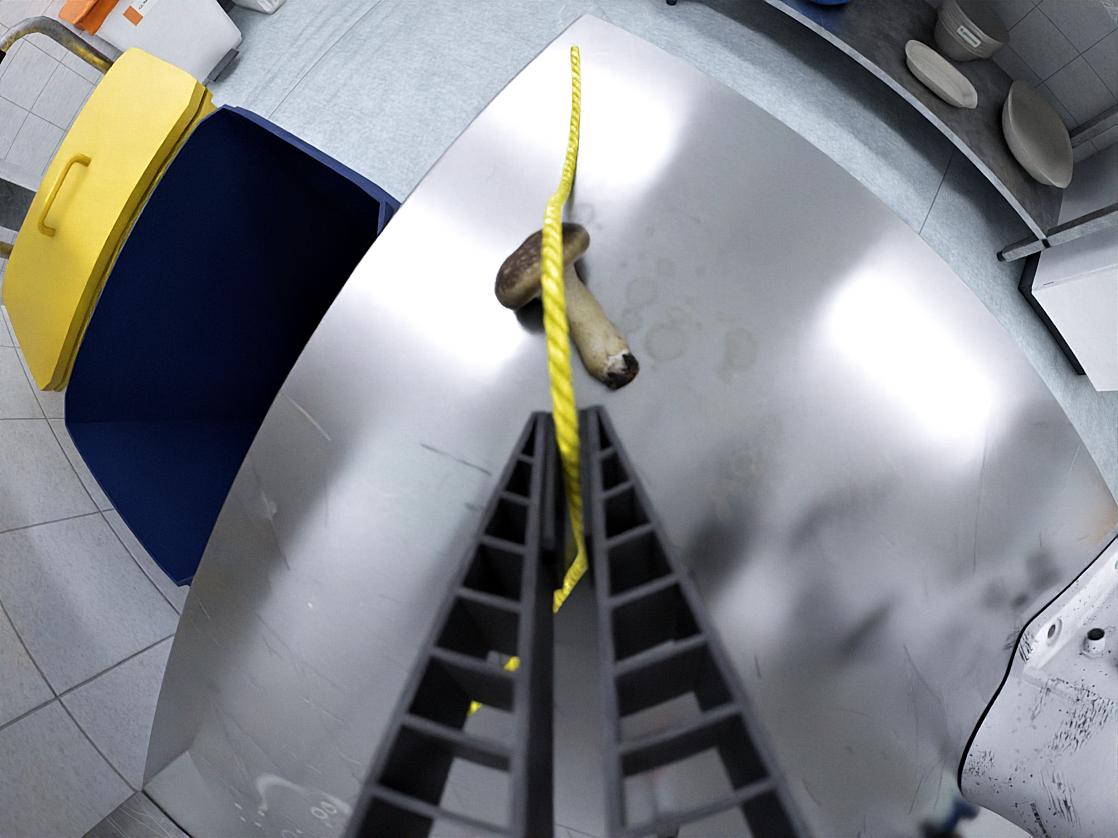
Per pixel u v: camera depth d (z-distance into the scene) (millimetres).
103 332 332
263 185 441
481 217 169
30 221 302
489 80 1065
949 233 1055
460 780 171
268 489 170
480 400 169
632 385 169
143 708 247
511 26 1063
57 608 236
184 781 173
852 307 168
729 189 168
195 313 459
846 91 1055
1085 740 99
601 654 52
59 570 267
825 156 167
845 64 1054
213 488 459
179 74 300
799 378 168
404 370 169
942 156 1053
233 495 171
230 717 172
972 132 824
